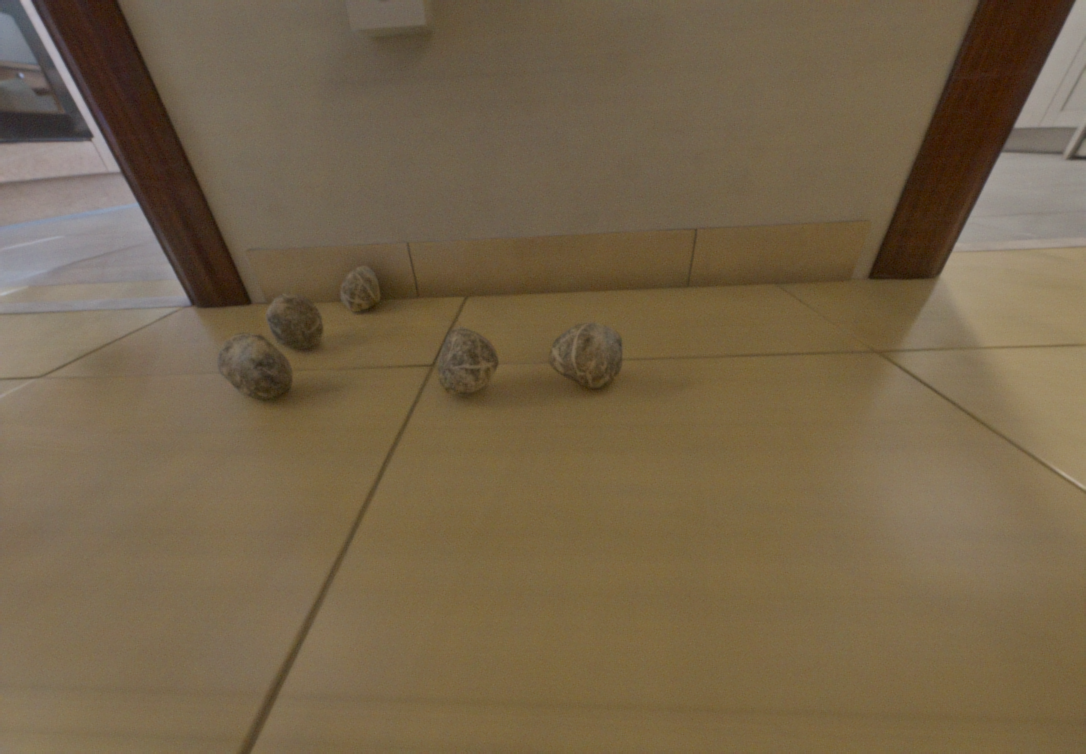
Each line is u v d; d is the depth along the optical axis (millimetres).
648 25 445
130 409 389
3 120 1442
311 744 164
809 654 182
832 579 210
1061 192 1049
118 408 391
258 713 174
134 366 470
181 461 319
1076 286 520
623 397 362
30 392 428
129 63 470
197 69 478
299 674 186
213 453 325
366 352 467
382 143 513
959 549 221
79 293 738
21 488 302
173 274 816
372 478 292
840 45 449
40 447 344
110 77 474
